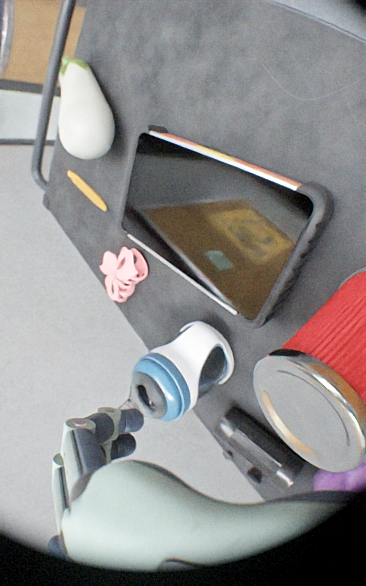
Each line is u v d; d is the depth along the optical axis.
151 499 0.059
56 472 0.099
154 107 0.334
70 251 0.622
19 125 2.603
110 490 0.064
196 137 0.302
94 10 0.373
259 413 0.314
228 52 0.254
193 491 0.063
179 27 0.284
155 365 0.274
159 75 0.318
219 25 0.253
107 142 0.359
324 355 0.132
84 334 0.490
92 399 0.415
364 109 0.189
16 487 0.297
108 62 0.375
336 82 0.197
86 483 0.070
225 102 0.269
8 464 0.312
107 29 0.363
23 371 0.405
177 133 0.318
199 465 0.397
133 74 0.347
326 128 0.211
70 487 0.074
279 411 0.157
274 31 0.219
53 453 0.342
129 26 0.334
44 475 0.319
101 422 0.116
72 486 0.072
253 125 0.254
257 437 0.292
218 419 0.364
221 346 0.297
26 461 0.323
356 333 0.136
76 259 0.612
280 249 0.228
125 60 0.352
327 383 0.116
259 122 0.250
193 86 0.290
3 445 0.326
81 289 0.558
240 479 0.399
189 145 0.270
